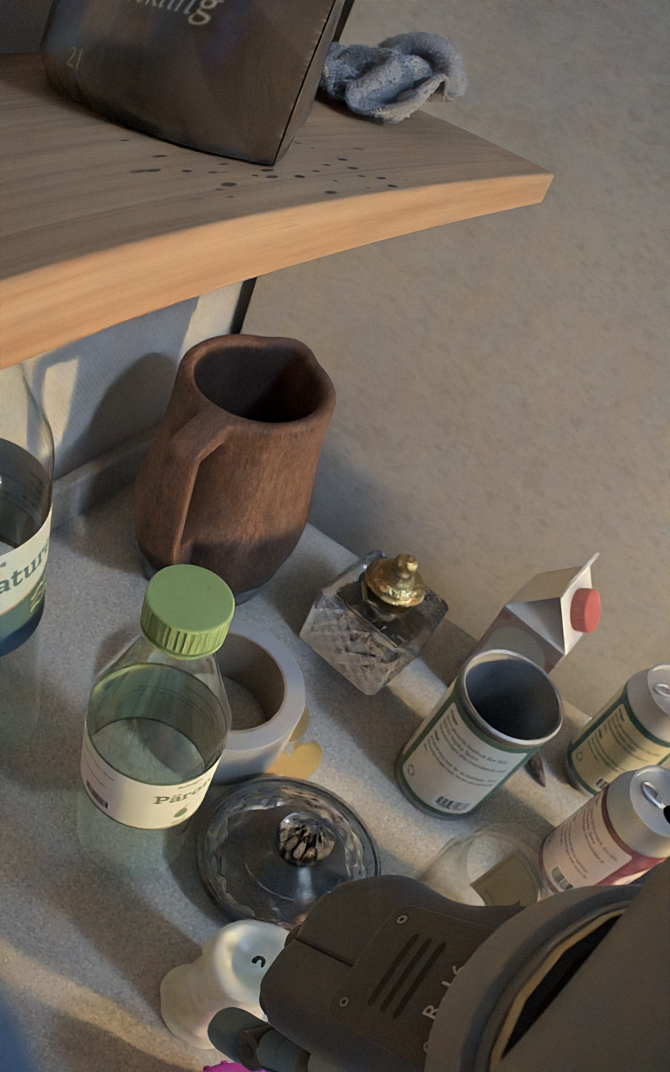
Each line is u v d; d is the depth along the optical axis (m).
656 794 0.428
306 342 0.622
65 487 0.561
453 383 0.570
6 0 0.263
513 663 0.488
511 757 0.444
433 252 0.528
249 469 0.484
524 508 0.586
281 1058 0.171
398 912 0.163
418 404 0.594
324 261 0.577
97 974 0.352
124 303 0.167
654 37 0.371
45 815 0.413
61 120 0.215
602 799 0.437
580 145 0.435
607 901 0.114
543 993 0.101
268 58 0.198
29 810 0.411
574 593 0.515
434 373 0.574
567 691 0.642
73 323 0.155
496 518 0.604
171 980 0.355
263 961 0.279
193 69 0.198
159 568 0.551
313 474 0.533
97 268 0.150
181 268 0.177
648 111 0.399
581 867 0.440
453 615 0.671
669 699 0.496
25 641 0.369
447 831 0.495
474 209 0.330
